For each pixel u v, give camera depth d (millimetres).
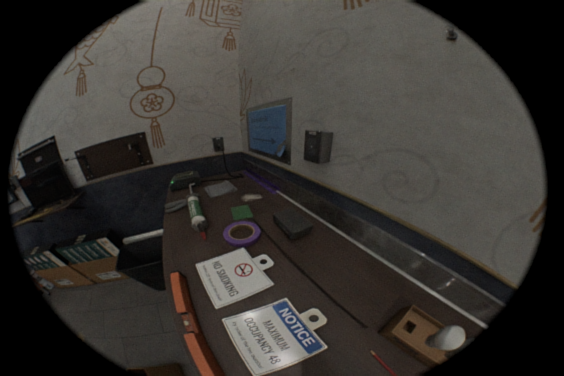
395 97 216
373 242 362
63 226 467
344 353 119
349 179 413
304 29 259
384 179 319
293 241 419
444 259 194
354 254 357
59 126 279
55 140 293
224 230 455
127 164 686
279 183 724
